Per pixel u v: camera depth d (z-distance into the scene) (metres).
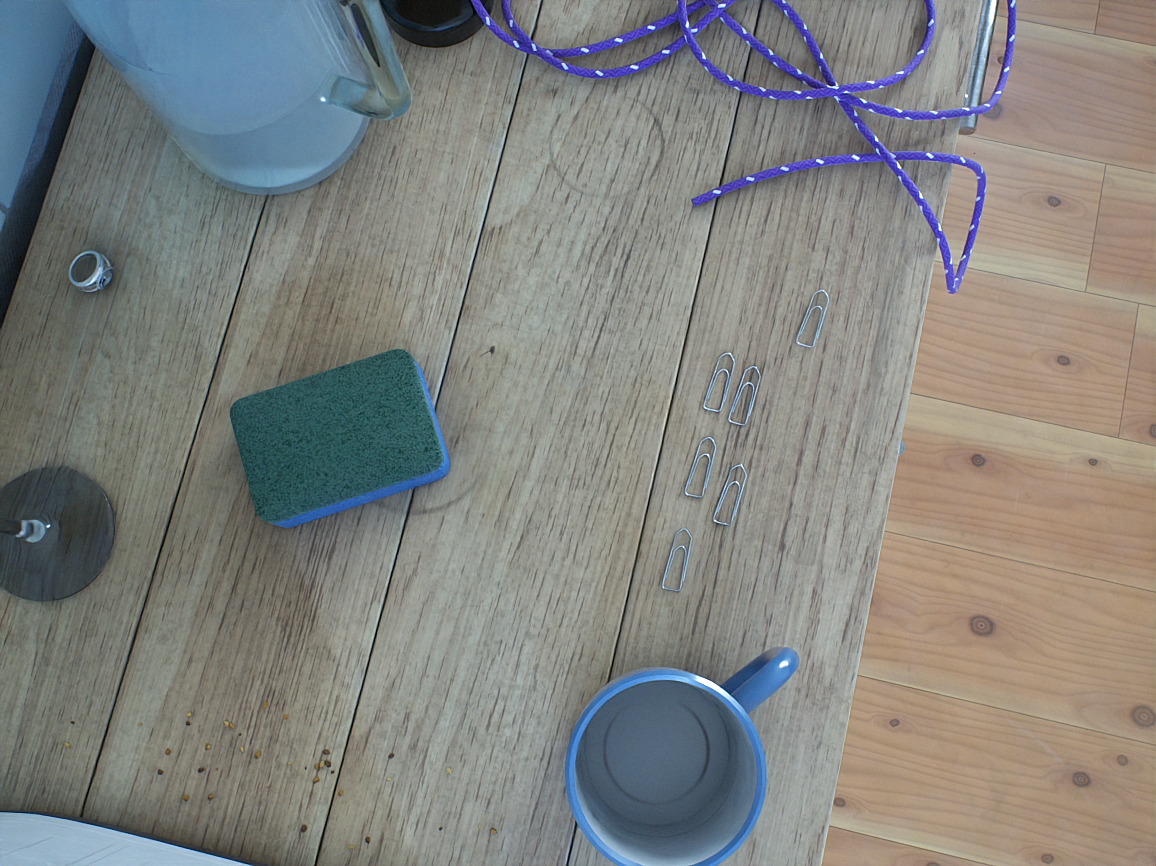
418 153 0.583
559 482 0.549
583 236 0.572
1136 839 1.338
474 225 0.575
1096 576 1.396
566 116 0.584
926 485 1.423
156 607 0.544
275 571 0.546
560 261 0.570
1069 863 1.335
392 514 0.549
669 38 0.591
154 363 0.567
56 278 0.577
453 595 0.541
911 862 1.341
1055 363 1.447
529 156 0.581
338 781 0.527
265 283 0.573
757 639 0.532
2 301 0.603
